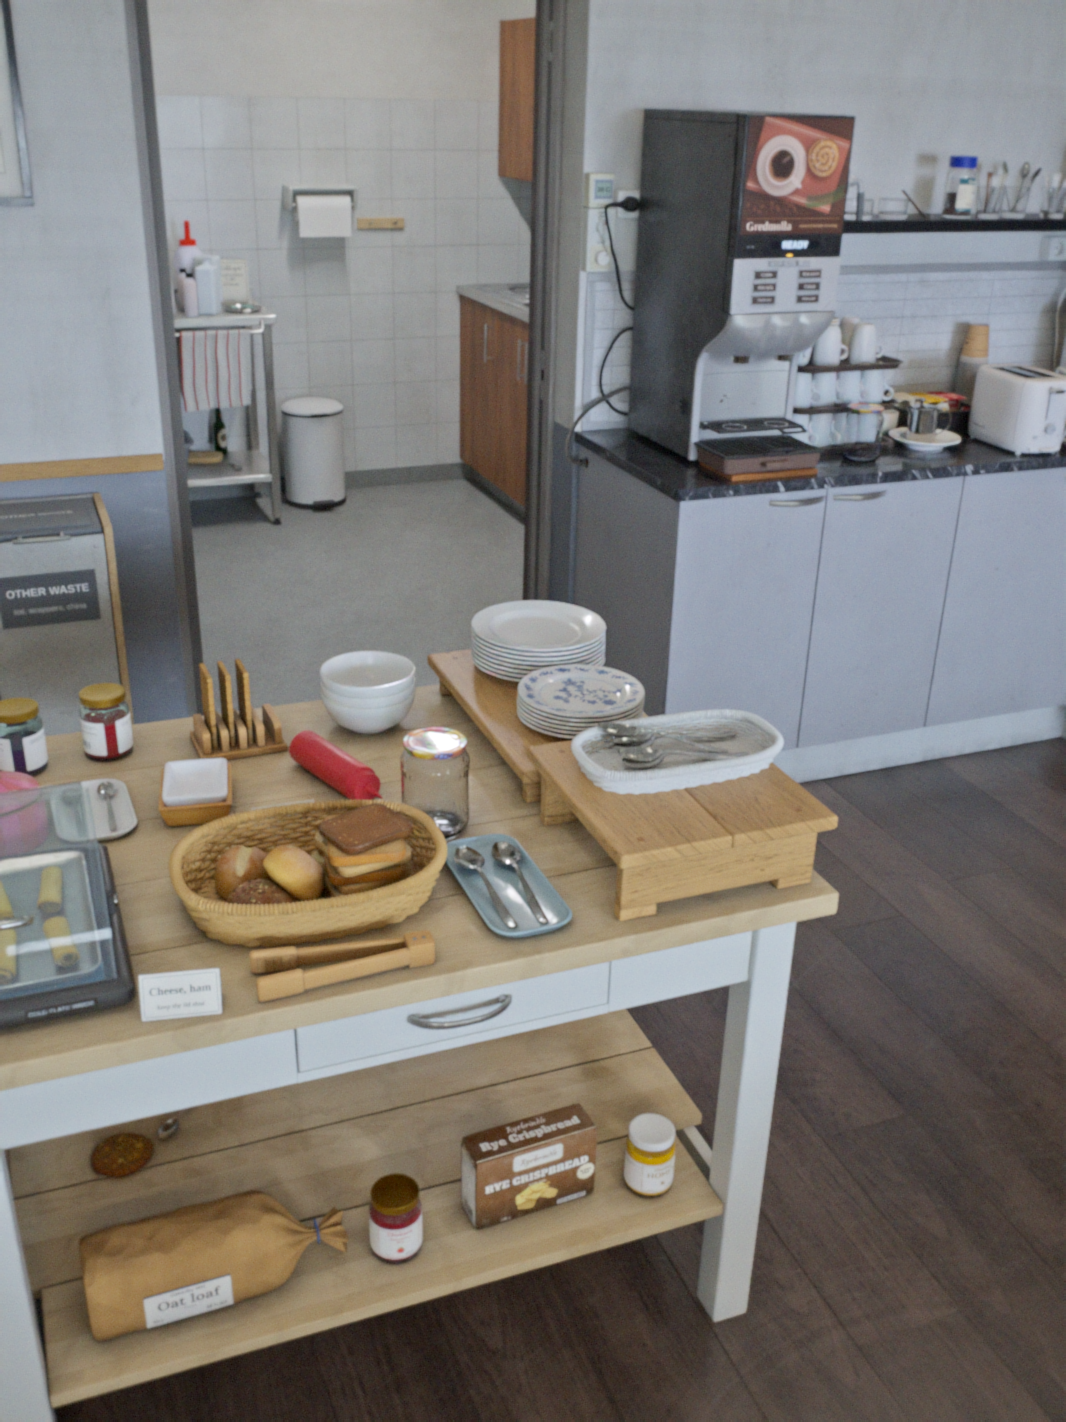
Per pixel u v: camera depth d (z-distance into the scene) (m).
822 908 1.730
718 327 3.087
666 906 1.693
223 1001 1.498
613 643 3.595
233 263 5.530
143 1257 1.708
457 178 5.890
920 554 3.444
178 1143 2.048
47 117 2.869
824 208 3.005
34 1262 1.835
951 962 2.935
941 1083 2.573
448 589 5.043
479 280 6.108
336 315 5.940
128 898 1.682
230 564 5.250
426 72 5.672
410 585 5.074
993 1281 2.142
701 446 3.244
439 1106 2.136
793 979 2.867
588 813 1.685
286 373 5.963
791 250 3.018
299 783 1.969
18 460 3.129
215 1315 1.763
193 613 3.672
